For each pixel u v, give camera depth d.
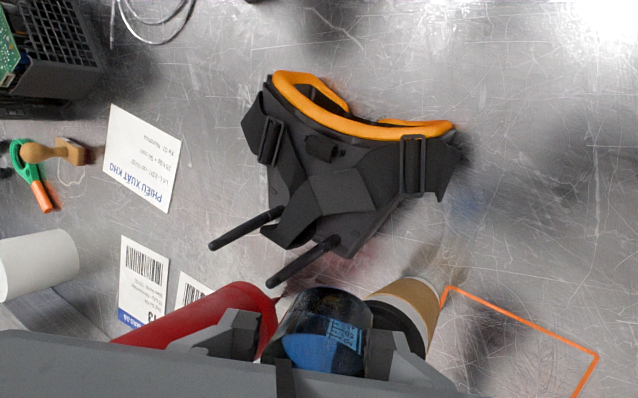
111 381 0.099
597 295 0.289
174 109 0.488
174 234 0.525
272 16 0.395
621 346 0.286
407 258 0.361
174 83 0.481
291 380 0.103
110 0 0.518
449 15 0.311
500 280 0.322
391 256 0.368
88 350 0.109
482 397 0.111
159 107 0.502
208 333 0.140
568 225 0.292
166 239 0.535
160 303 0.562
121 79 0.532
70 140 0.616
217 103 0.450
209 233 0.490
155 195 0.530
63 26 0.576
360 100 0.360
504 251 0.317
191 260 0.516
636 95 0.260
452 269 0.341
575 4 0.270
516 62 0.293
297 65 0.389
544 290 0.307
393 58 0.339
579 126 0.279
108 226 0.602
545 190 0.296
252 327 0.149
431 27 0.319
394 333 0.157
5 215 0.781
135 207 0.560
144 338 0.287
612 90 0.266
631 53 0.258
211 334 0.139
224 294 0.363
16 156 0.707
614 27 0.261
